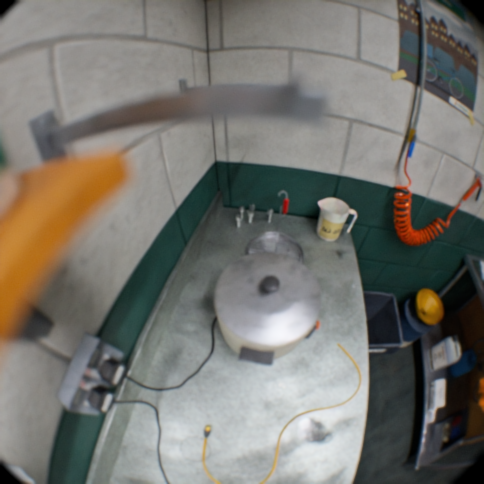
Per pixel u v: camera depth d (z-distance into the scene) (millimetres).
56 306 200
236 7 338
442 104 342
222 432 319
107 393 218
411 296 1074
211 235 800
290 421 329
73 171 70
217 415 352
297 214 882
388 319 1041
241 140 705
